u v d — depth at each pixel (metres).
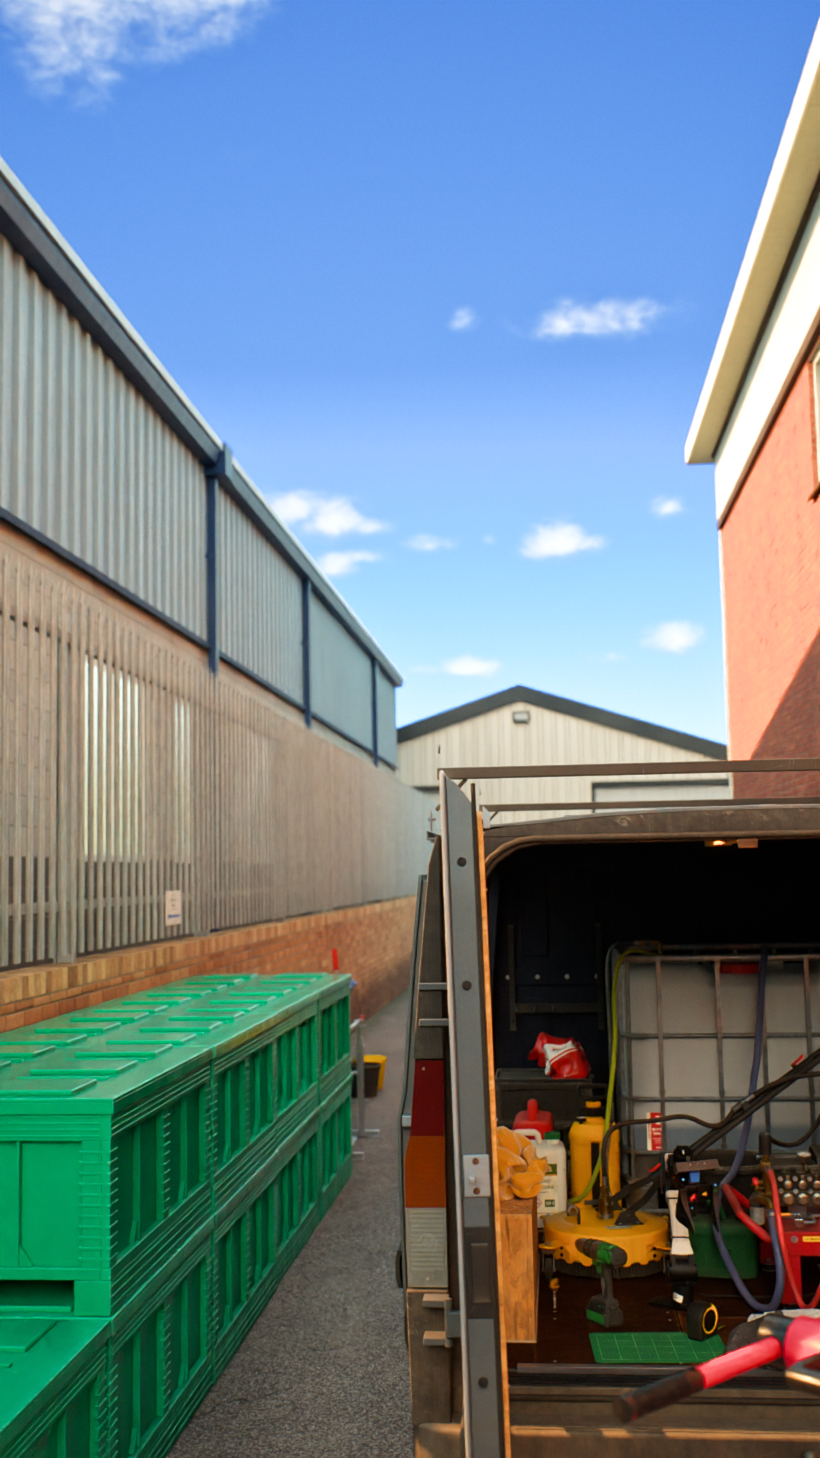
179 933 9.269
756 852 6.239
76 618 7.389
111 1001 7.299
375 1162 9.164
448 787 2.950
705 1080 5.388
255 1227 6.116
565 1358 3.797
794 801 6.011
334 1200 8.098
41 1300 4.172
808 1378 1.880
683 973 5.457
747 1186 4.930
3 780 6.355
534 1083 5.828
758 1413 3.588
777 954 5.385
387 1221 7.611
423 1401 3.590
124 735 8.179
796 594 13.792
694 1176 3.993
